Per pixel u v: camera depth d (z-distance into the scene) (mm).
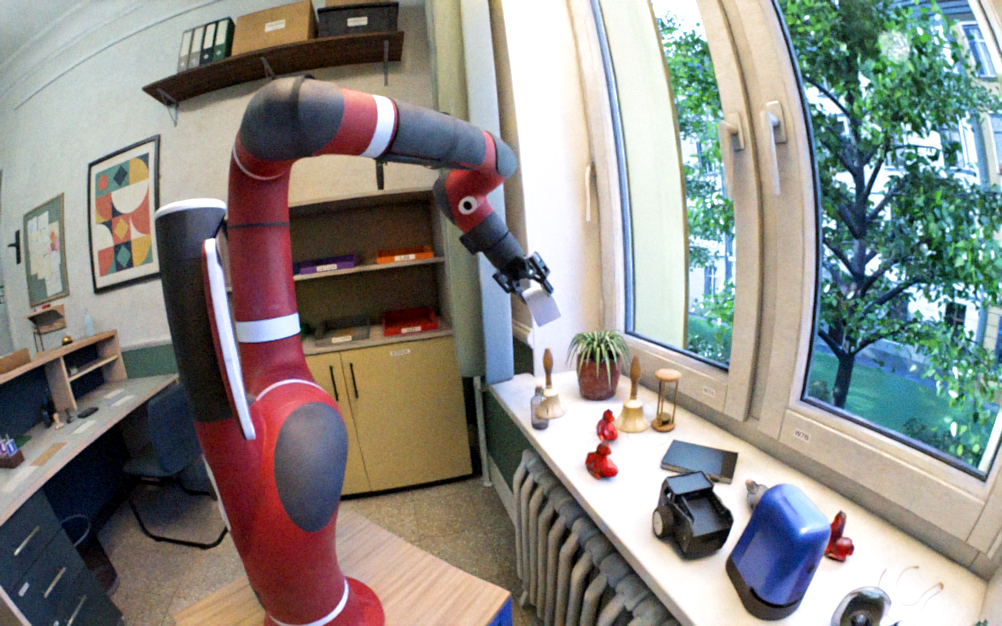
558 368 1103
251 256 453
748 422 581
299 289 1806
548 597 741
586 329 1104
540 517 754
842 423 367
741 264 551
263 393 403
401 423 1684
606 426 682
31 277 1158
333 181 1756
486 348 942
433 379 1685
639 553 395
